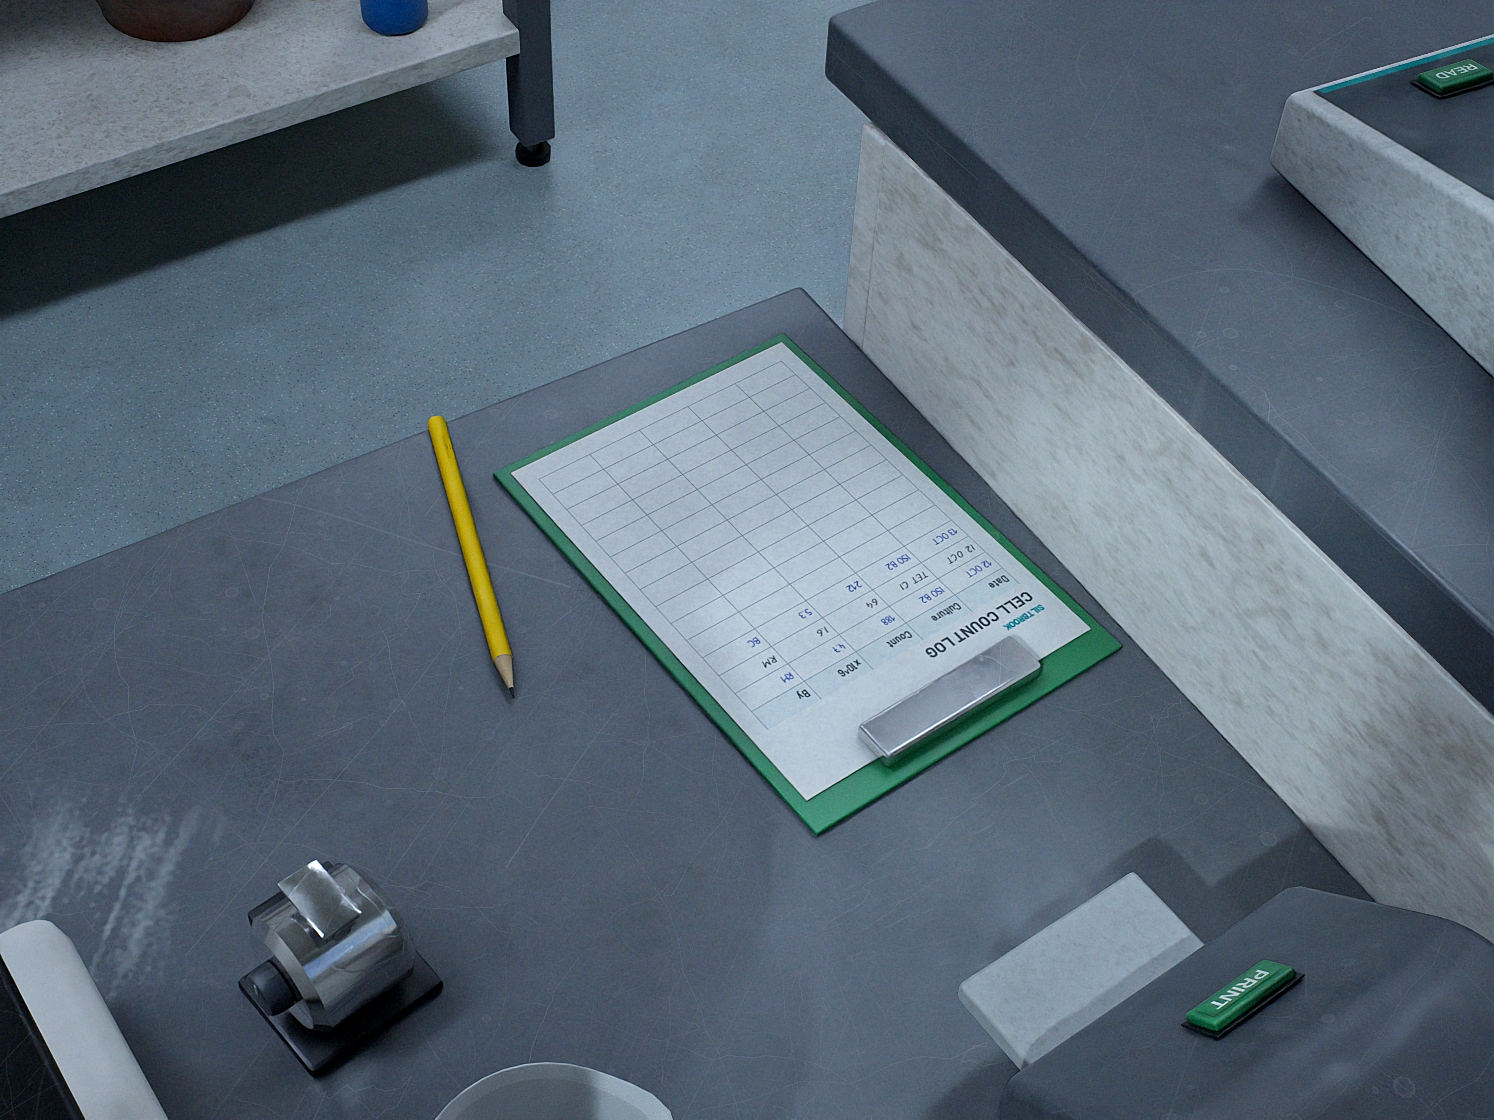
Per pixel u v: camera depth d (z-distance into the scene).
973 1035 0.724
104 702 0.807
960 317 0.876
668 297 2.105
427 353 2.037
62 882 0.752
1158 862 0.775
